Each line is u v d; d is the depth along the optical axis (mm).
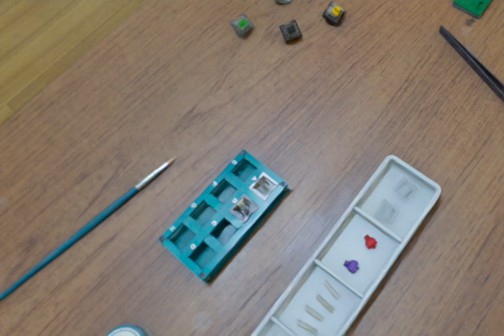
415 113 429
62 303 368
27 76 931
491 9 473
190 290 371
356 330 358
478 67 436
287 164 411
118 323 362
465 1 470
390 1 478
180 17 473
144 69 450
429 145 417
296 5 477
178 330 360
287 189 400
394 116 428
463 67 447
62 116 431
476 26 465
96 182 406
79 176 409
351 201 398
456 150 414
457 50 451
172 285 373
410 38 460
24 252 384
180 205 398
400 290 369
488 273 374
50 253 379
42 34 970
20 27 977
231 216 380
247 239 386
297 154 414
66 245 382
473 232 386
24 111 434
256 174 394
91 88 442
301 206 396
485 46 456
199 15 474
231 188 401
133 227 391
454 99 434
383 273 359
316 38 461
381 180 400
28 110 434
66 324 362
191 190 403
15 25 979
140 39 463
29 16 988
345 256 376
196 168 410
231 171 398
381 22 468
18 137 424
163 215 395
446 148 415
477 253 380
